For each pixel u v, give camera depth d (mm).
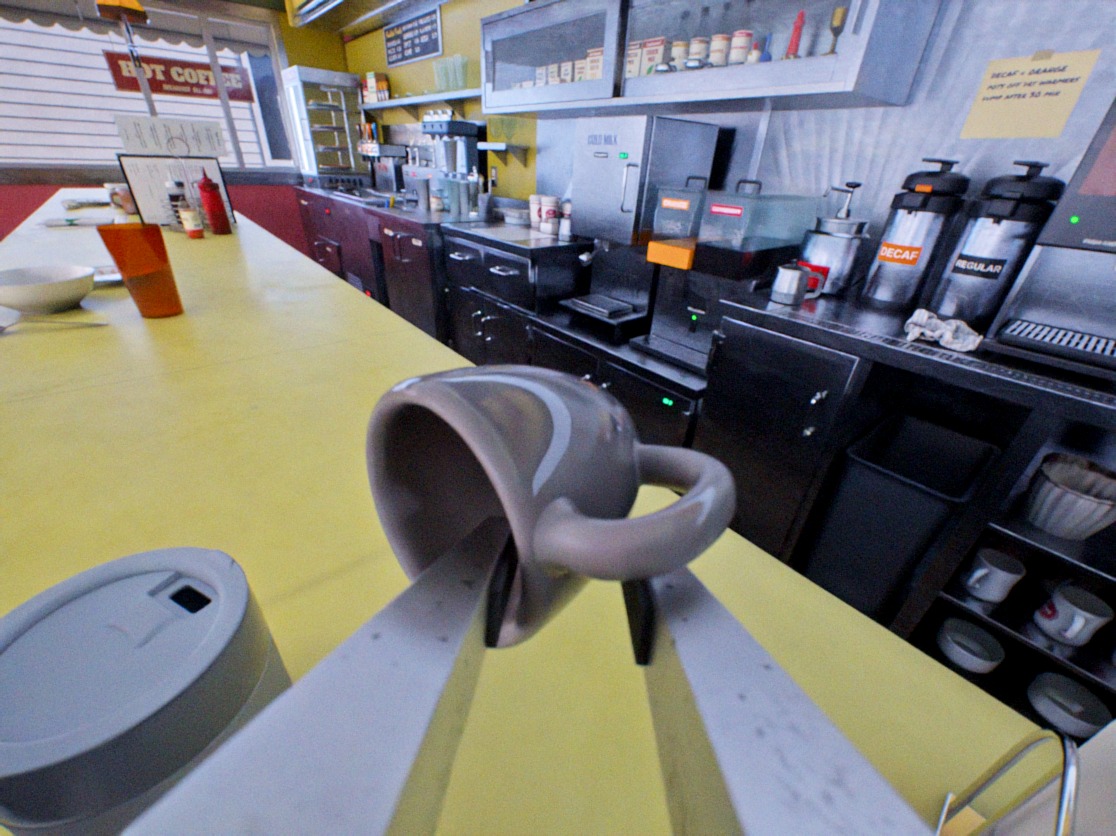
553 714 262
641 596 79
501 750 245
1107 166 759
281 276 1108
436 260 2459
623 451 104
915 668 296
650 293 1810
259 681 184
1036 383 833
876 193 1408
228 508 398
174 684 150
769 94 1235
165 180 1632
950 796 232
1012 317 1020
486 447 80
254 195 4044
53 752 132
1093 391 814
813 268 1313
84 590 183
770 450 1278
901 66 1196
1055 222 821
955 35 1184
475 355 2484
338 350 719
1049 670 1183
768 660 60
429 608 65
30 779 130
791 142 1547
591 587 342
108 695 150
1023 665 1192
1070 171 1103
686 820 50
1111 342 896
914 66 1240
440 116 2758
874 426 1349
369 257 3129
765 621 323
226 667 165
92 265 1123
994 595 1055
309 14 3255
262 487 425
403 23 3151
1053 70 1078
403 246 2645
